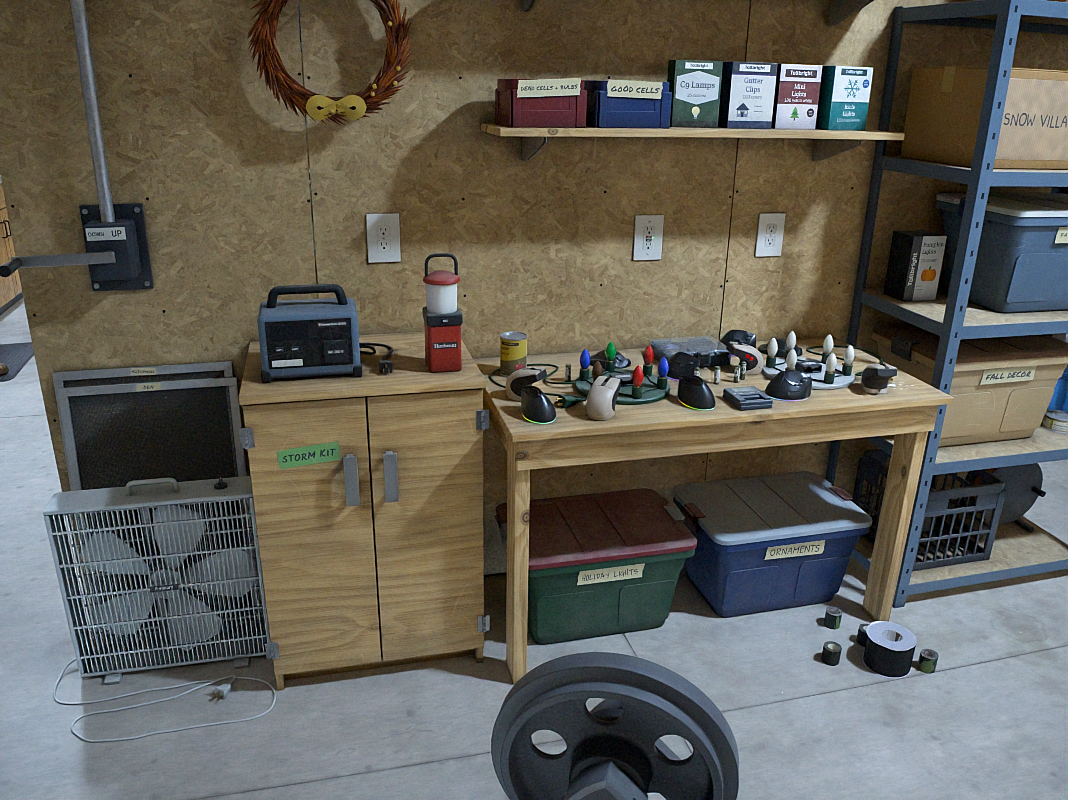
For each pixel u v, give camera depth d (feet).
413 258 7.644
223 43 6.651
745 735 6.898
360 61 6.950
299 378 6.628
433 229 7.596
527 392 6.699
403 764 6.548
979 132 7.008
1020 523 9.697
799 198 8.370
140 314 7.230
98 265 6.689
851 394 7.355
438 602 7.317
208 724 6.872
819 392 7.388
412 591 7.214
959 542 9.352
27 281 6.909
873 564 8.335
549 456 6.651
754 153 8.086
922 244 8.216
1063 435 8.765
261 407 6.323
